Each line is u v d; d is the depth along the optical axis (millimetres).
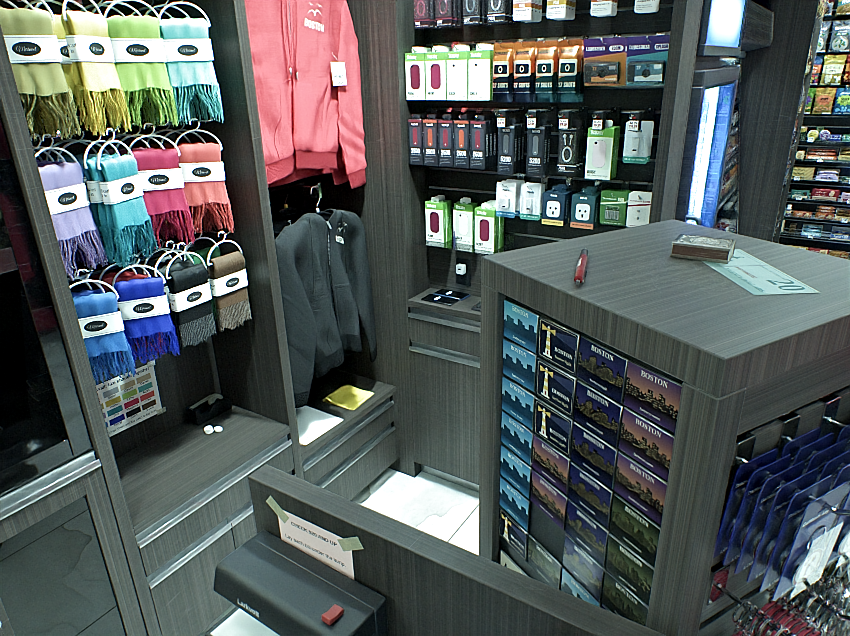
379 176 2421
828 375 595
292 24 2028
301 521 690
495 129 2216
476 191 2425
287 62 2066
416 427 2781
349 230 2377
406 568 617
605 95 2031
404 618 647
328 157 2263
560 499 725
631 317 557
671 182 1932
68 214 1500
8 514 1421
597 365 619
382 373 2783
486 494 866
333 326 2303
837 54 4680
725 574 620
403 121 2301
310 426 2463
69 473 1550
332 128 2242
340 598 633
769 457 556
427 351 2590
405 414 2791
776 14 3376
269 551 698
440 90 2198
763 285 625
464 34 2222
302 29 2048
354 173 2367
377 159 2399
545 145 2063
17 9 1330
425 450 2800
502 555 881
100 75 1487
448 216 2463
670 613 589
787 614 632
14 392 1620
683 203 2061
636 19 1907
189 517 1887
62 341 1472
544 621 537
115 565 1695
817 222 5131
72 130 1450
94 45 1466
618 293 616
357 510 661
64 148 1610
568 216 2139
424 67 2201
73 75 1447
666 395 547
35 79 1378
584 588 721
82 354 1504
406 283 2530
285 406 2172
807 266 680
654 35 1906
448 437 2695
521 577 569
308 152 2186
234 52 1741
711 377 491
